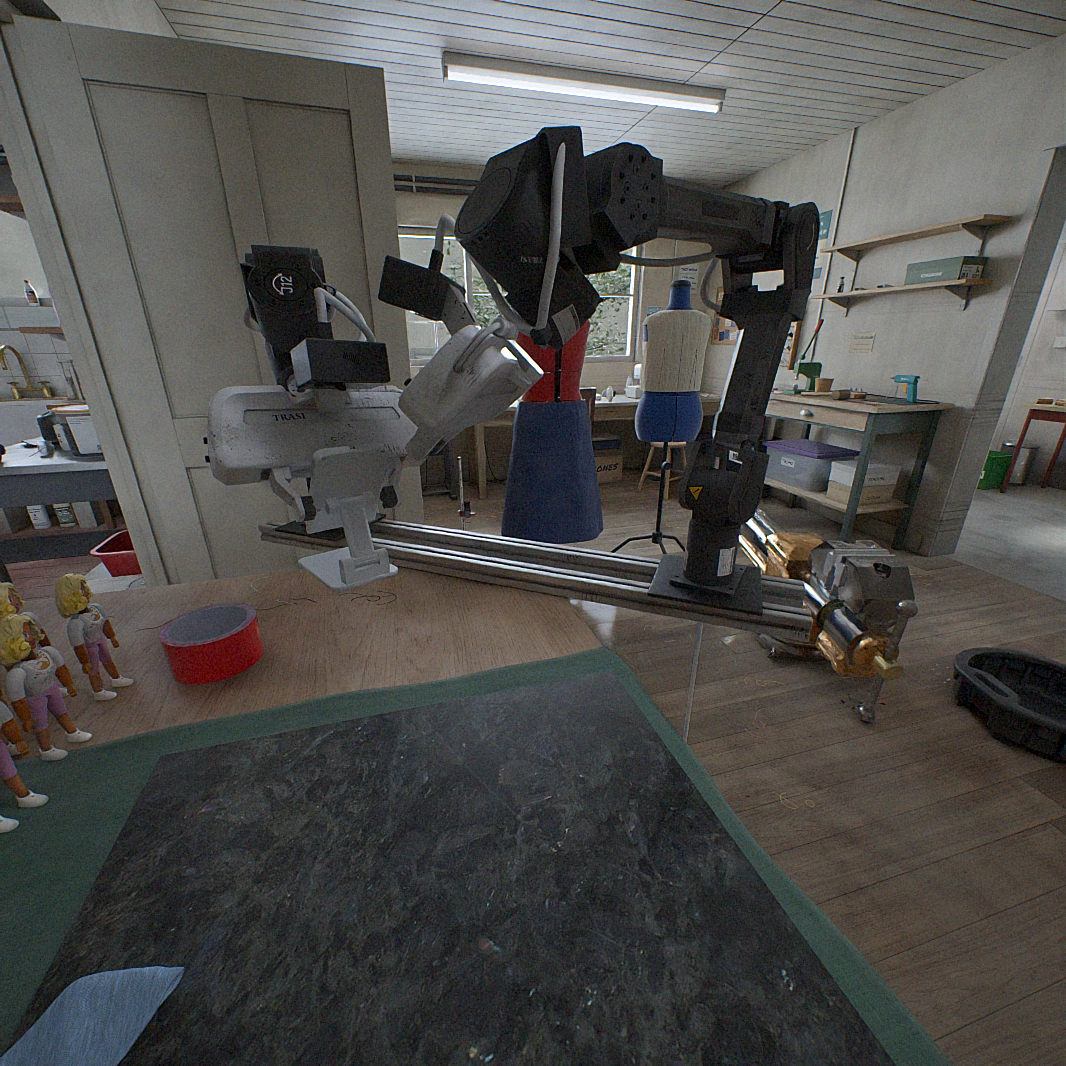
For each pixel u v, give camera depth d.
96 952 0.299
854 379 3.385
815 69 2.496
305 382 0.401
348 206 1.559
